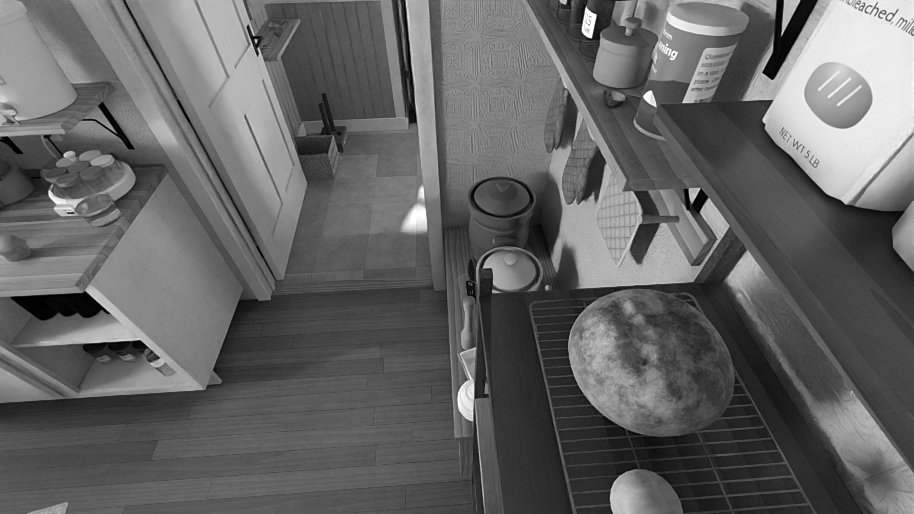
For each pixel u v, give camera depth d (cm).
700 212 74.4
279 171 248.1
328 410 185.7
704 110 42.6
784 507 46.1
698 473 48.5
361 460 171.3
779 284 29.0
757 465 47.6
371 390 191.9
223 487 164.7
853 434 48.0
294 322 217.8
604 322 50.8
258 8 242.6
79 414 185.2
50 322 159.4
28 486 165.5
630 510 40.0
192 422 182.4
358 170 309.8
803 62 34.6
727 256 63.8
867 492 46.7
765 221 31.1
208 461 171.4
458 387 140.1
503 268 140.5
